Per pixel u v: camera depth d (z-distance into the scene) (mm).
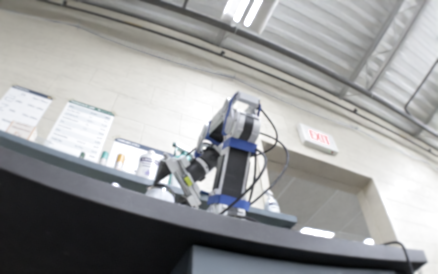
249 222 474
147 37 2573
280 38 2987
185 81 2261
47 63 1784
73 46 2041
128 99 1846
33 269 552
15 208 410
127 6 2721
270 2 2236
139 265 499
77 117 1560
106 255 482
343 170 2265
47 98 1563
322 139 2352
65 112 1548
